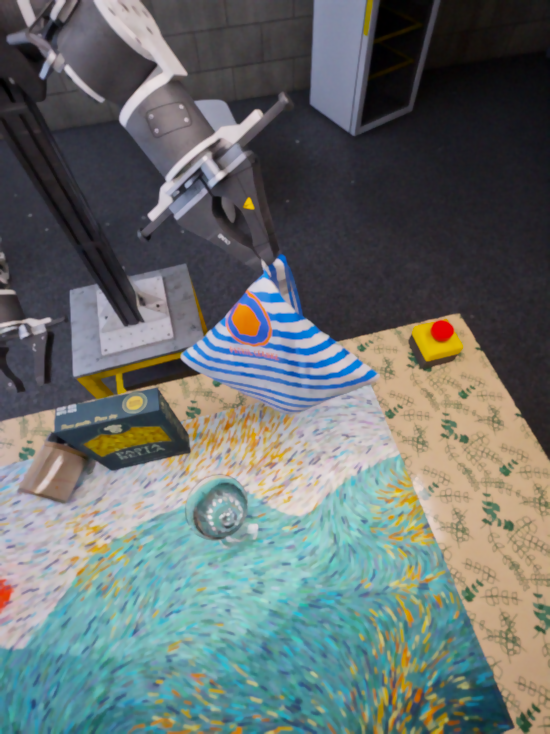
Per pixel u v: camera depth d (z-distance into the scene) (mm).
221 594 576
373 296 1790
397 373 756
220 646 545
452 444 685
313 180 2208
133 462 656
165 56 285
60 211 798
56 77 2259
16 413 1525
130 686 525
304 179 2213
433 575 585
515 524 619
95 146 2395
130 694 521
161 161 307
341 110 2364
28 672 534
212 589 580
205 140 302
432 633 550
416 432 697
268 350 413
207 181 324
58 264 1913
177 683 526
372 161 2287
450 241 1957
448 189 2155
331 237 1982
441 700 514
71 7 269
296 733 500
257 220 330
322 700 515
